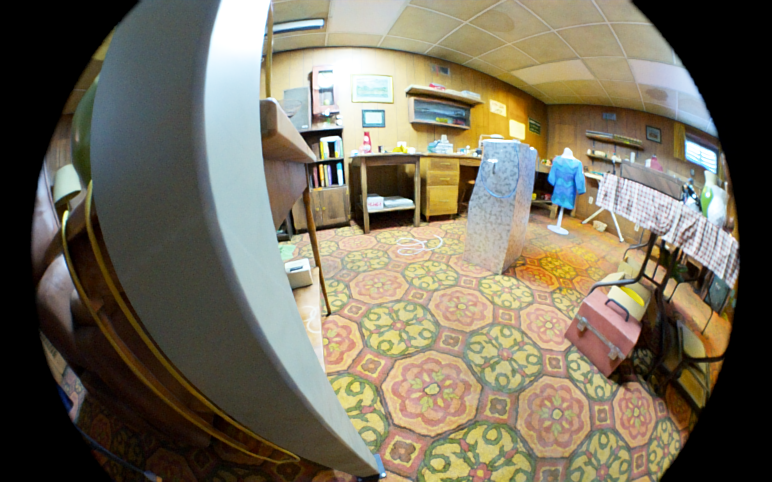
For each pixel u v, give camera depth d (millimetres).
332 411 112
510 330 778
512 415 436
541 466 239
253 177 58
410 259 1443
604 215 2029
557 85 1537
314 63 1478
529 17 531
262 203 68
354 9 812
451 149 2233
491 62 1599
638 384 255
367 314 952
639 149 1006
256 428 72
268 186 190
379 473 331
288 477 287
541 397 458
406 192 2492
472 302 985
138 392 130
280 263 85
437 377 627
